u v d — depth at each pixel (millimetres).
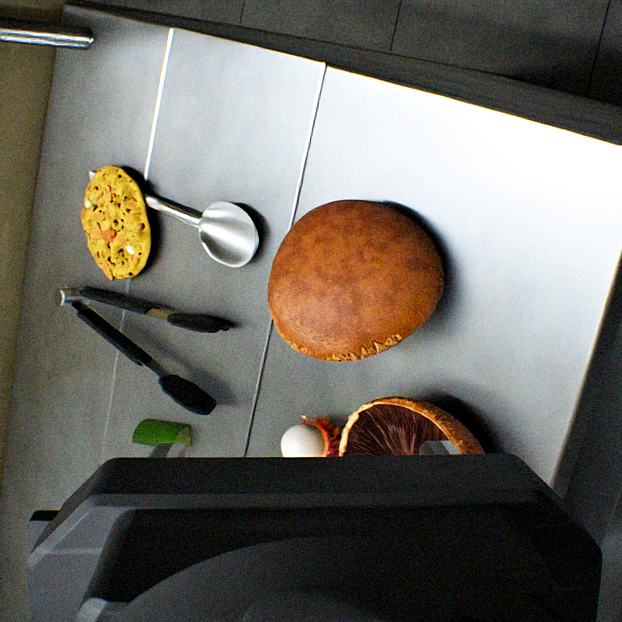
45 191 935
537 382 594
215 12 2018
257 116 735
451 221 627
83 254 899
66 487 953
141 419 860
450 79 858
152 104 816
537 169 582
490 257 609
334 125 685
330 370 706
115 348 877
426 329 647
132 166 840
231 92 751
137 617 126
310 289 606
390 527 181
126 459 210
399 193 652
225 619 113
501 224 602
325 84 687
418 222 644
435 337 643
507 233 600
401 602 112
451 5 1632
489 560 166
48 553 190
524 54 1548
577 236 568
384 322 600
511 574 161
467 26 1615
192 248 796
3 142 905
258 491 193
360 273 600
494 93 773
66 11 892
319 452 685
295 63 705
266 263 741
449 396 639
